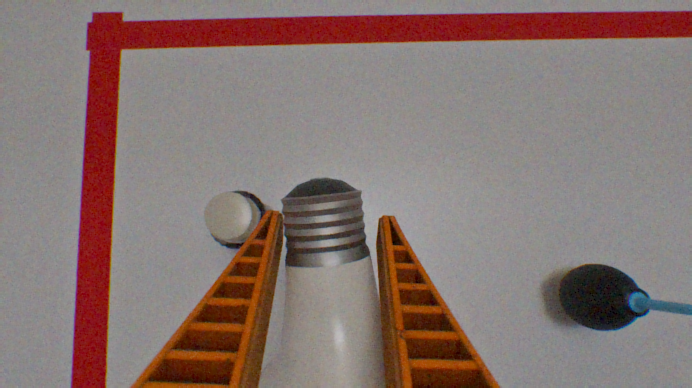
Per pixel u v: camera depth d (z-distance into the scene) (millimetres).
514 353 371
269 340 365
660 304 270
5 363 355
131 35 401
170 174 383
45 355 357
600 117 406
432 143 396
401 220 385
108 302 365
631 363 373
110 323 363
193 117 392
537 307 378
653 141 404
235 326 104
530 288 380
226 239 243
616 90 411
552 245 386
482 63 410
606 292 310
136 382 90
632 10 424
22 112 387
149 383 90
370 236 382
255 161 388
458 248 383
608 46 417
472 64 409
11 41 396
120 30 401
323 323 127
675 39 421
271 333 366
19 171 379
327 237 129
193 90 396
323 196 128
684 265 388
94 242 372
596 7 423
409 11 415
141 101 392
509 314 376
